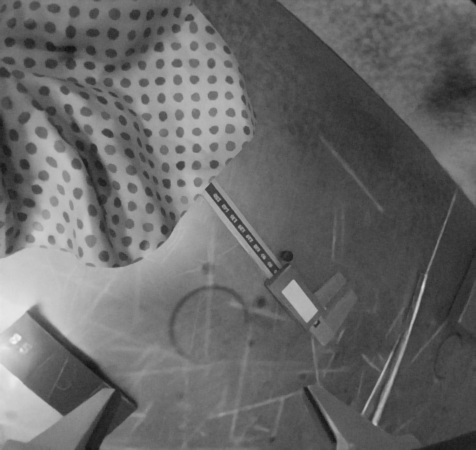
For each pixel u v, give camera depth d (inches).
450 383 14.12
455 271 13.50
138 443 8.31
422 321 12.71
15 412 7.01
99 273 7.77
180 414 8.76
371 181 11.09
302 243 10.06
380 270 11.49
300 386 10.35
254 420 9.73
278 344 9.91
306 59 9.80
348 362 11.14
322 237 10.36
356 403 11.48
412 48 8.51
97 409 3.03
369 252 11.21
